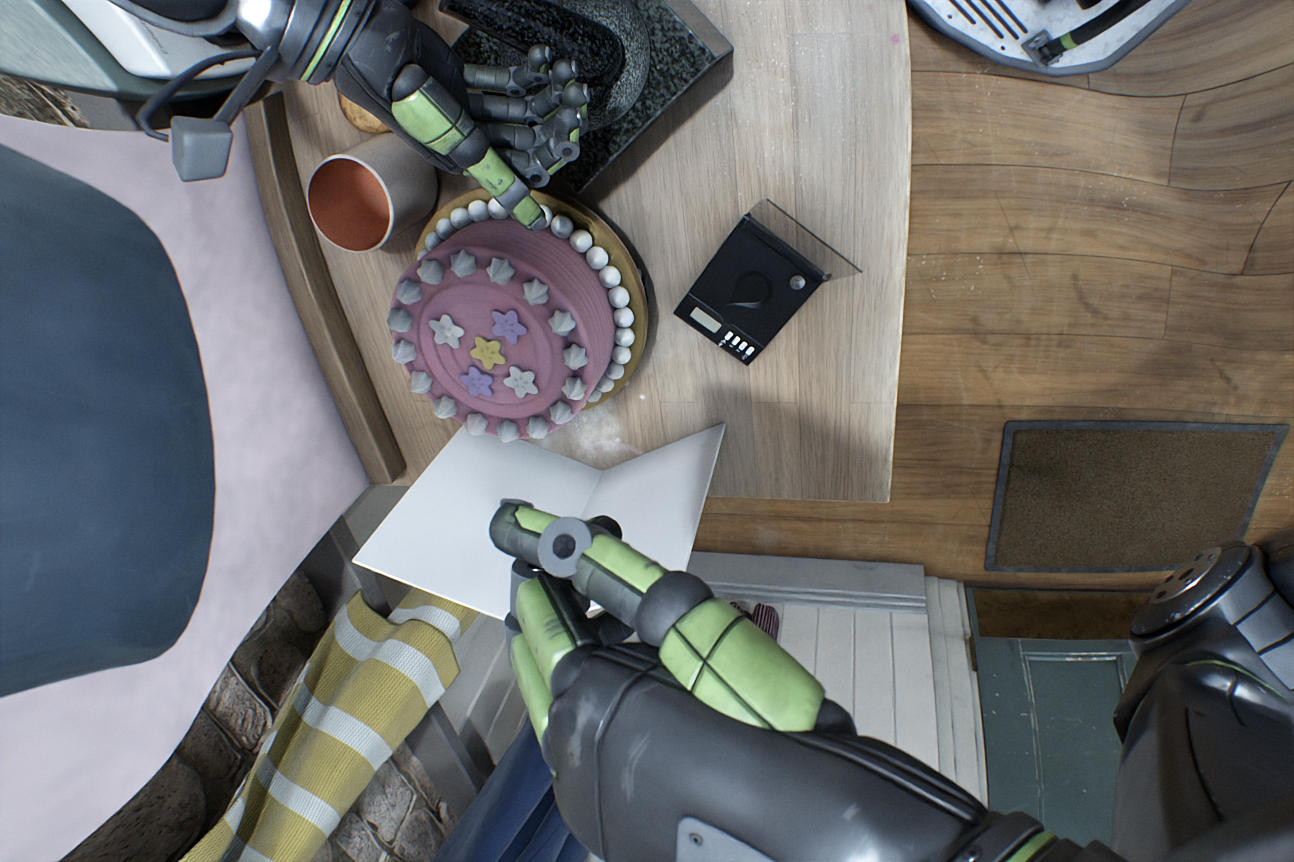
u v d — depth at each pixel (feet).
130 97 1.480
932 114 4.069
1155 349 4.573
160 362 0.410
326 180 1.730
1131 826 0.590
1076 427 5.068
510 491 2.160
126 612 0.412
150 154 1.438
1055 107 3.823
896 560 6.201
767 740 0.483
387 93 1.054
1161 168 3.801
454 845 3.321
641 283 1.771
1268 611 0.880
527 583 0.661
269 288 1.978
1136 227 4.116
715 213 1.772
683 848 0.492
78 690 1.331
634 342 1.838
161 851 1.983
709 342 1.991
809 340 1.926
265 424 1.995
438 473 2.124
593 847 0.572
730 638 0.534
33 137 1.283
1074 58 2.951
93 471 0.359
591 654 0.561
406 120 1.095
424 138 1.125
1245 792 0.530
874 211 1.690
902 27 1.425
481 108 1.289
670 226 1.816
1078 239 4.292
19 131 1.273
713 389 2.082
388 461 2.428
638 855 0.534
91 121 1.768
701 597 0.571
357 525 2.921
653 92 1.395
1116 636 5.437
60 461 0.343
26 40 1.329
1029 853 0.395
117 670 1.398
